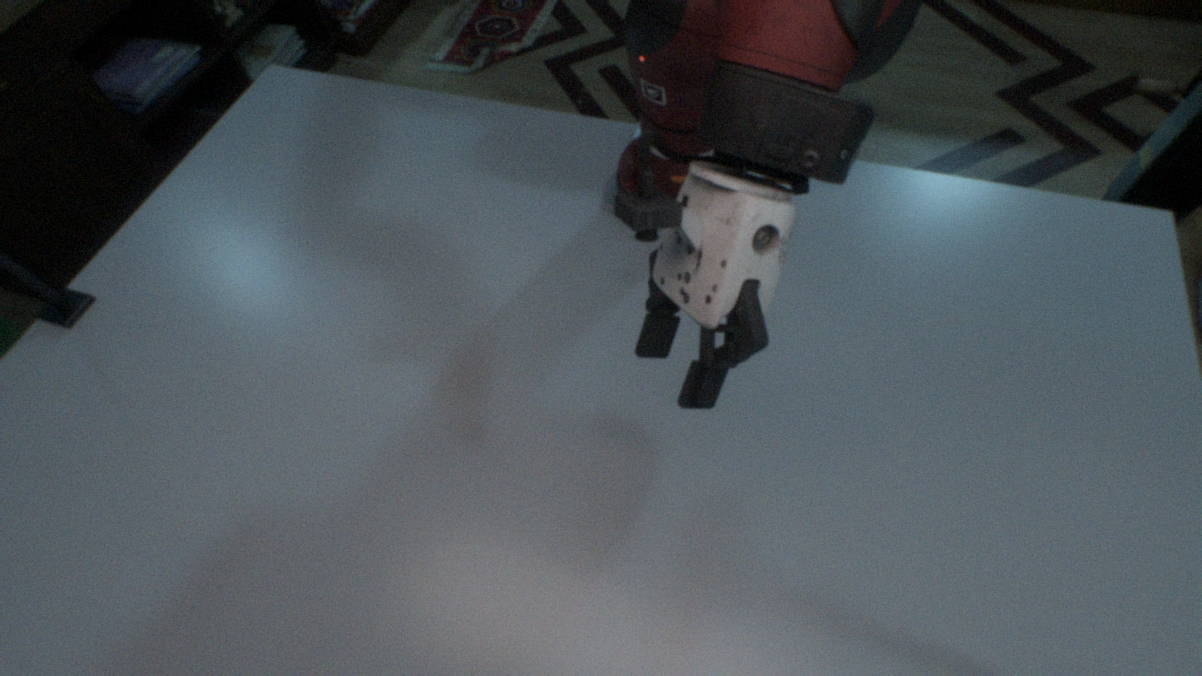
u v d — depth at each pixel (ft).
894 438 2.560
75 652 2.338
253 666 2.273
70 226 5.964
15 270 2.896
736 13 1.242
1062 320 2.792
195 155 3.757
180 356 3.004
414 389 2.826
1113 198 5.683
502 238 3.258
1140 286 2.857
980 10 8.470
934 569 2.292
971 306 2.861
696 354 2.824
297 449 2.710
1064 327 2.774
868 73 2.237
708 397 1.526
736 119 1.284
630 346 2.869
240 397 2.863
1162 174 5.190
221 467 2.689
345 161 3.643
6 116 5.258
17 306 6.865
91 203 6.090
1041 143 7.129
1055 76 7.692
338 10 8.437
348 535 2.500
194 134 7.622
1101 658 2.114
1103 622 2.169
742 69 1.254
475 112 3.794
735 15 1.246
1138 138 7.070
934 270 2.977
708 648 2.207
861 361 2.752
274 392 2.865
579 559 2.393
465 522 2.496
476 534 2.468
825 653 2.175
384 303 3.088
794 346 2.813
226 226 3.433
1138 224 3.038
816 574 2.310
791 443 2.578
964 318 2.830
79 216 6.017
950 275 2.956
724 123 1.303
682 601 2.292
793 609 2.254
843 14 1.167
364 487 2.600
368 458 2.666
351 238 3.327
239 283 3.216
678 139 2.894
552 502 2.515
